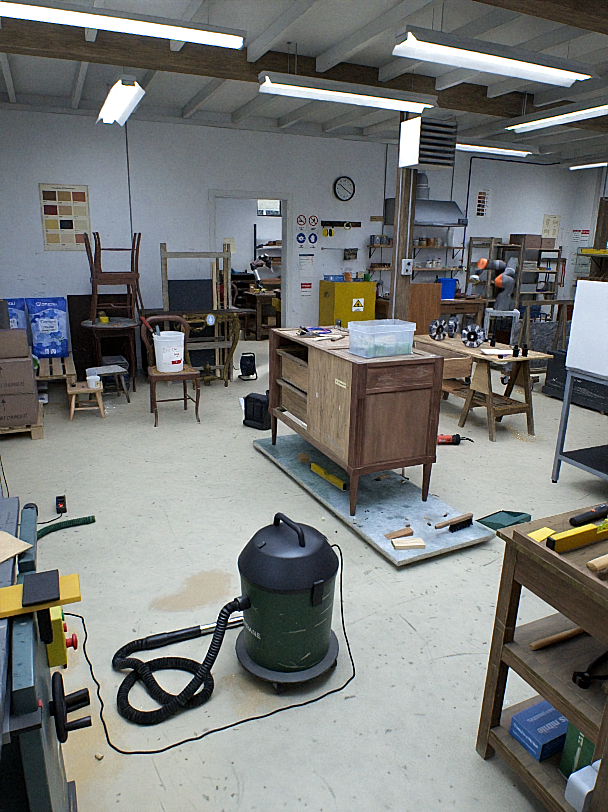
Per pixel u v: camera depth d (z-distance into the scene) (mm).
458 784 1670
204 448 4402
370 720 1901
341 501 3380
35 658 1070
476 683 2069
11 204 5749
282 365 4096
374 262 7622
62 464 4039
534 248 8114
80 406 5452
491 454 4370
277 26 3620
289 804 1604
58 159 5813
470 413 5429
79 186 5957
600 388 5463
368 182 7281
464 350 4814
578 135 6812
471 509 3453
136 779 1670
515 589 1583
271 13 3532
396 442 3175
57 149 5785
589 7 2927
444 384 5333
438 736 1840
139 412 5292
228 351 6536
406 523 3125
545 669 1527
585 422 5204
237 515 3334
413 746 1801
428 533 3019
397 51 3281
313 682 2067
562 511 3439
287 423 3933
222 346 6321
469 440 4583
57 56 3778
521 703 1813
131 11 3514
